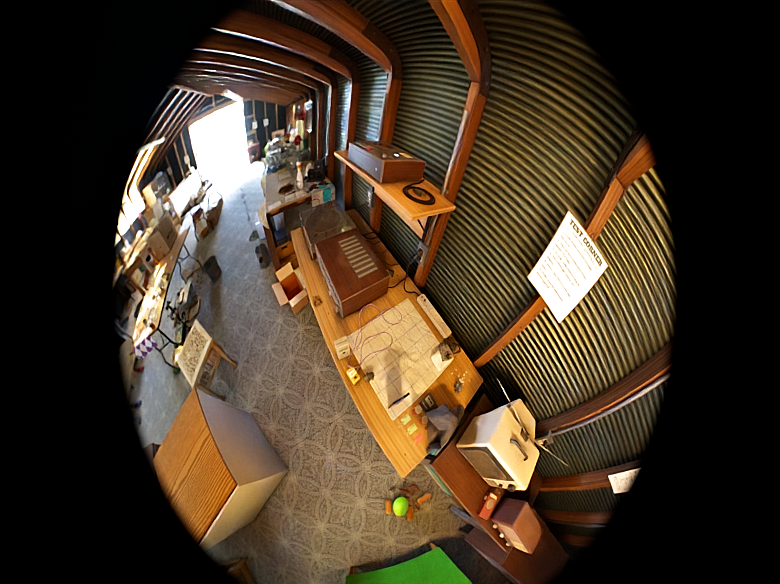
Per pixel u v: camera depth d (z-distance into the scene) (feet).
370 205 4.002
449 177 2.193
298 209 9.272
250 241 7.093
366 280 2.901
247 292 5.536
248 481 1.304
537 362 2.032
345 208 5.770
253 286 5.770
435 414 2.101
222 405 2.135
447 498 3.272
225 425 1.796
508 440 1.531
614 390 0.668
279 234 7.004
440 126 2.161
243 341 4.478
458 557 1.910
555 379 1.743
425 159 2.713
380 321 3.066
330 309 2.983
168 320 2.917
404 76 2.064
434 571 1.245
